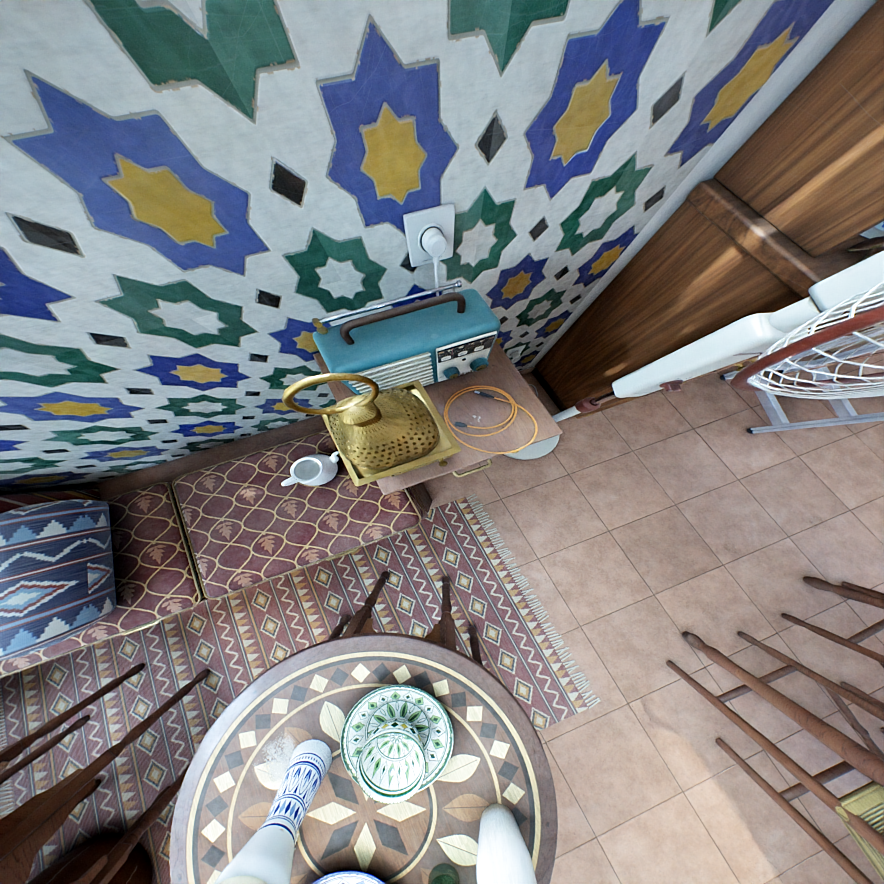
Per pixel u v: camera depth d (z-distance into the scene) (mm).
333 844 435
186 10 152
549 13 198
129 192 216
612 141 310
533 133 274
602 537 1078
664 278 544
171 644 957
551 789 457
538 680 937
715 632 987
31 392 384
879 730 910
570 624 991
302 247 309
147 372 423
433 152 260
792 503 1122
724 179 411
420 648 512
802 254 378
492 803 451
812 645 979
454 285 345
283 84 189
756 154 372
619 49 232
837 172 326
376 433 202
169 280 295
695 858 818
